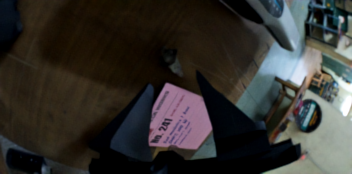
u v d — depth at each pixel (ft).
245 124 0.208
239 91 0.834
